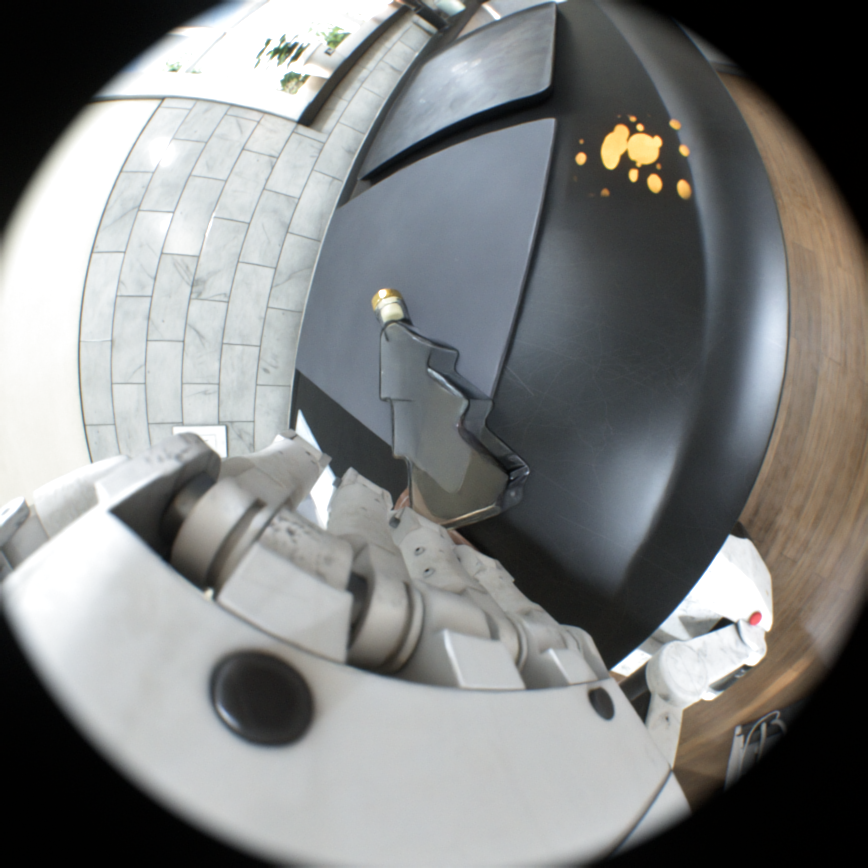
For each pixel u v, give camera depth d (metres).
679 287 0.082
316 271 0.416
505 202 0.146
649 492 0.101
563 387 0.136
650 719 0.125
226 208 0.261
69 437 0.157
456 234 0.181
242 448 0.457
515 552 0.157
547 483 0.143
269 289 0.390
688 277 0.077
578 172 0.105
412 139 0.221
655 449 0.100
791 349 0.272
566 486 0.135
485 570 0.061
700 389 0.081
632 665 0.396
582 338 0.126
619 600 0.104
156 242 0.199
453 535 0.190
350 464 0.311
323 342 0.365
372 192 0.283
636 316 0.102
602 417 0.120
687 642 0.232
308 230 0.387
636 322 0.103
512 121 0.127
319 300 0.389
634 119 0.059
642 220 0.087
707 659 0.169
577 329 0.127
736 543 0.337
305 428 0.427
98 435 0.211
